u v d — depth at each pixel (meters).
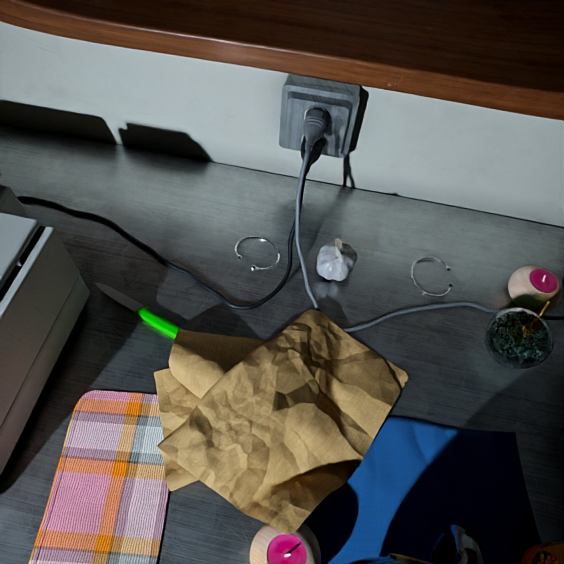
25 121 0.777
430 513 0.499
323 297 0.636
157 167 0.751
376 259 0.673
